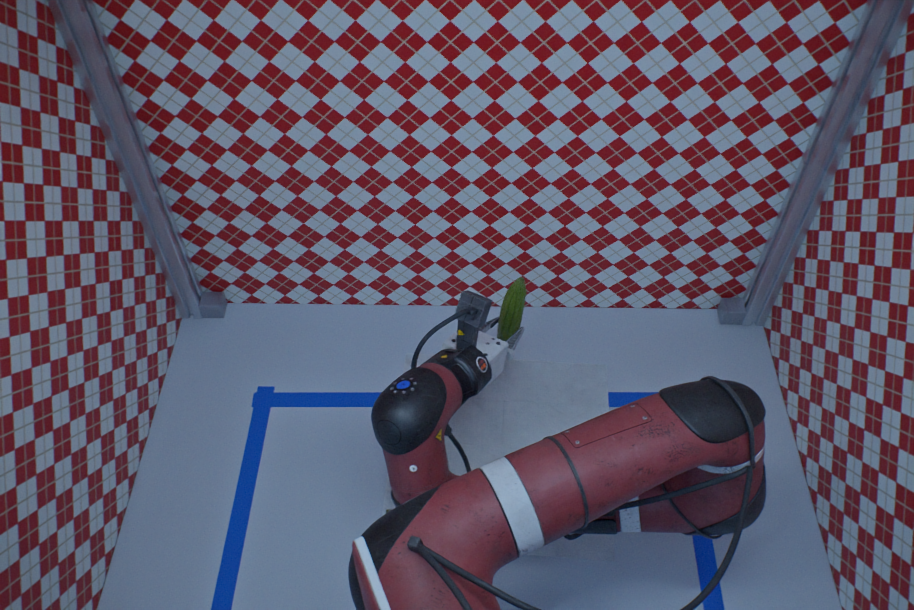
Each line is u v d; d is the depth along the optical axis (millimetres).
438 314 1519
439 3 1054
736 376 1425
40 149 1011
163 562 1223
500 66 1125
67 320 1085
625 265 1434
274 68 1136
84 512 1140
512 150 1240
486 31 1084
